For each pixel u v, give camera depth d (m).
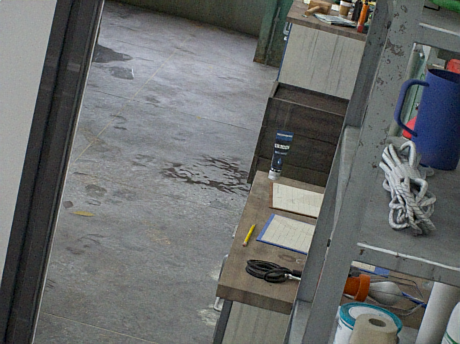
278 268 2.703
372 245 1.712
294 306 2.506
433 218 1.908
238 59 9.472
